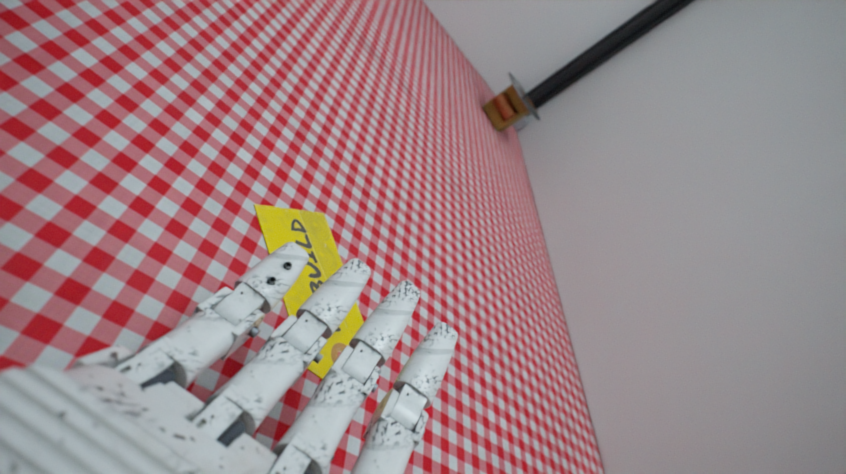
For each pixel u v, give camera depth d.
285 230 0.227
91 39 0.191
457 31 0.801
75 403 0.066
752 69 0.565
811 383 0.341
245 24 0.292
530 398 0.357
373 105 0.391
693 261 0.465
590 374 0.467
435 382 0.146
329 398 0.122
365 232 0.285
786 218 0.427
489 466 0.269
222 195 0.206
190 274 0.174
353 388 0.130
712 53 0.632
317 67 0.342
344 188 0.291
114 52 0.197
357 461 0.118
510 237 0.518
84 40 0.188
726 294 0.423
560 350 0.467
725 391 0.376
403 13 0.625
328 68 0.356
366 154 0.337
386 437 0.123
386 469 0.115
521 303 0.443
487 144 0.643
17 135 0.149
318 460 0.105
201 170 0.204
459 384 0.286
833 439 0.315
